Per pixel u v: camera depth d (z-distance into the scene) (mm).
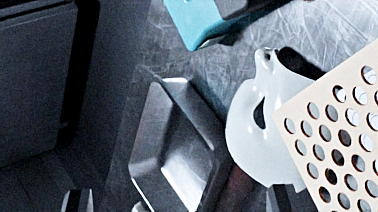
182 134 1031
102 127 3366
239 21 863
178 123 1033
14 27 2812
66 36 3002
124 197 1243
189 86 972
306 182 620
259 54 801
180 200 1072
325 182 599
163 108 1028
